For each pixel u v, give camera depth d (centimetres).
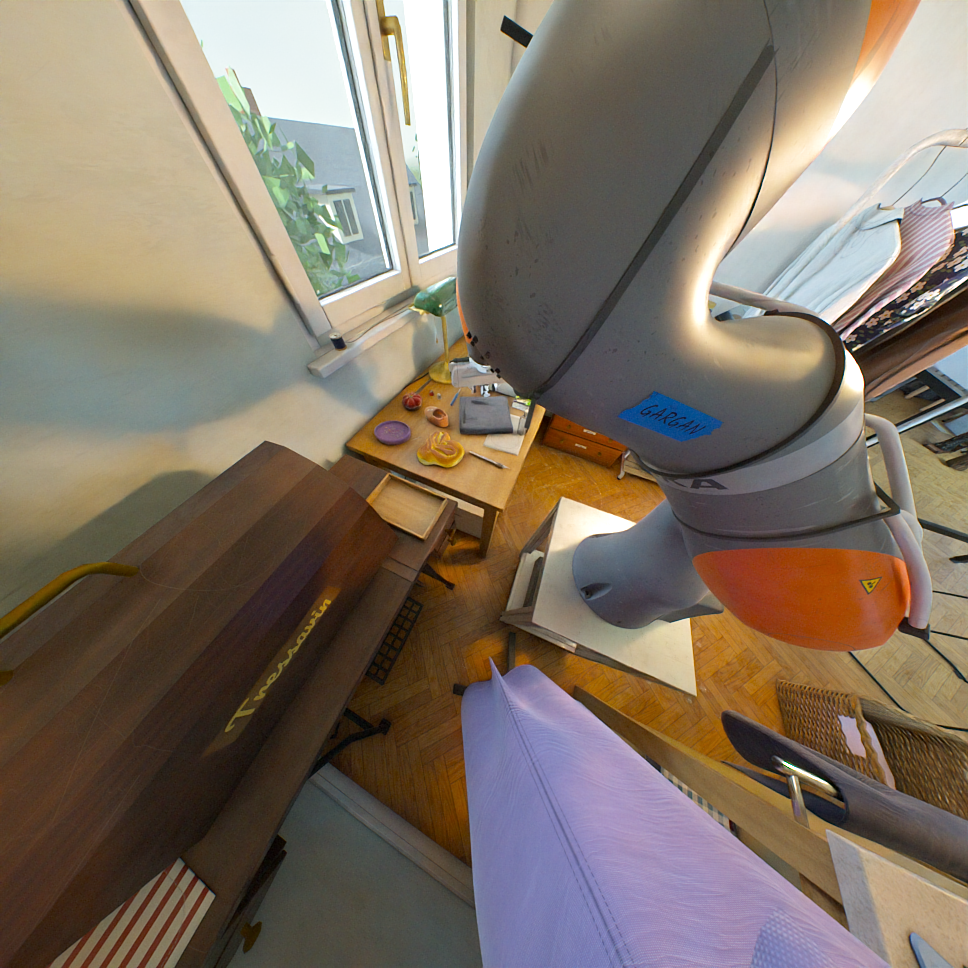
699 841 17.5
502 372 14.3
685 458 16.4
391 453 74.0
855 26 6.1
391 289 72.1
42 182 22.9
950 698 100.4
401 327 80.8
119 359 31.3
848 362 12.8
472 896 63.4
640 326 10.1
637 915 13.3
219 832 30.7
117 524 36.5
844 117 7.8
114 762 19.2
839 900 25.2
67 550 32.7
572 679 99.7
